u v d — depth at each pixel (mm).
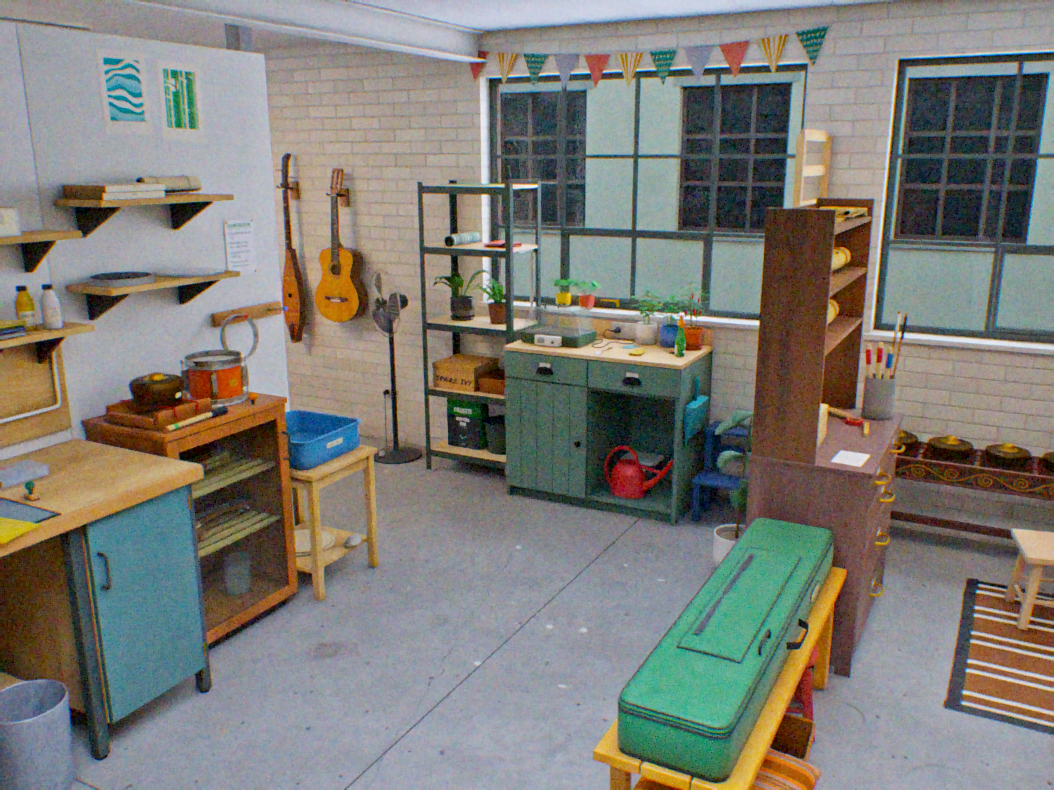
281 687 3335
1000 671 3418
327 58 5756
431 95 5467
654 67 4804
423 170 5612
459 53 5085
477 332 5233
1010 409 4376
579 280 5308
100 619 2828
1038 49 3999
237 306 4023
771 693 2516
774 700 2483
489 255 5081
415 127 5569
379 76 5607
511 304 5092
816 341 3162
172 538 3041
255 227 4062
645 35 4788
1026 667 3443
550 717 3153
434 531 4712
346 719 3145
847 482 3225
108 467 3070
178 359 3772
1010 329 4391
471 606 3929
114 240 3440
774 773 2585
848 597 3318
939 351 4466
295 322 6233
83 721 3137
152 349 3652
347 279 5909
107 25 4927
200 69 3696
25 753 2678
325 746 3002
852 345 3925
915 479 4272
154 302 3633
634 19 4754
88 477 2975
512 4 4270
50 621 2951
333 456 4015
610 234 5243
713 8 4398
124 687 2940
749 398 4970
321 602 3967
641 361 4636
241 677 3399
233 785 2817
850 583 3303
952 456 4242
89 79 3272
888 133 4353
